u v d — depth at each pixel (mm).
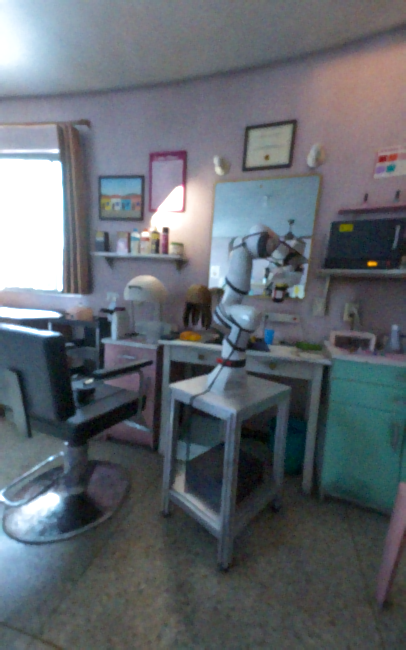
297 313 1986
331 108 1817
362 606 1116
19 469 1709
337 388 1485
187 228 2162
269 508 1498
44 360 1069
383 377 1418
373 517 1522
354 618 1077
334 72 1800
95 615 1021
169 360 1801
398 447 1435
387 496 1475
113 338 1887
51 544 1254
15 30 1897
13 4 1753
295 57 1852
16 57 2087
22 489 1529
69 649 947
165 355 1805
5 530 1314
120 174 2281
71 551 1224
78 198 2277
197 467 1362
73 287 2357
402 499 1038
